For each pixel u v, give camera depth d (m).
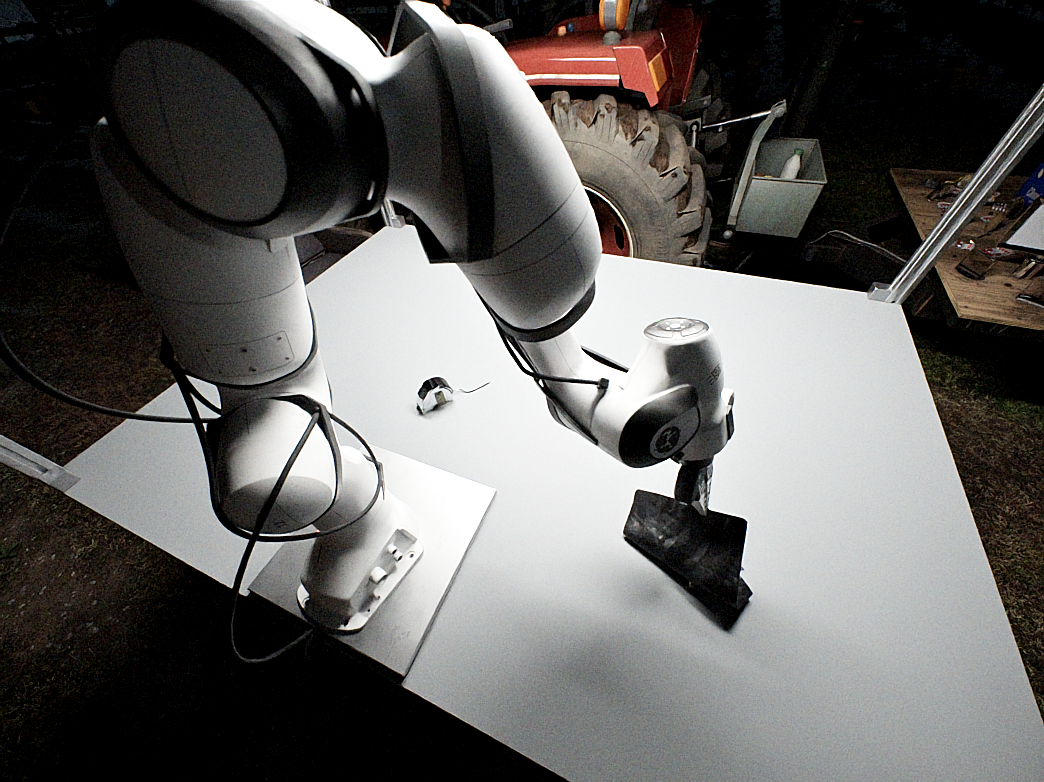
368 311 1.183
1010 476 1.609
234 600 0.365
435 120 0.209
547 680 0.556
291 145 0.172
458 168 0.221
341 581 0.574
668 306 1.115
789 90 5.233
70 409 2.183
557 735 0.516
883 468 0.743
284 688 1.277
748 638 0.575
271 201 0.186
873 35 8.128
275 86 0.161
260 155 0.170
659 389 0.398
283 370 0.348
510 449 0.821
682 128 1.532
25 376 0.265
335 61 0.175
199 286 0.269
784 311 1.070
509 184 0.228
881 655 0.553
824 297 1.101
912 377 0.888
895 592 0.604
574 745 0.508
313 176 0.185
